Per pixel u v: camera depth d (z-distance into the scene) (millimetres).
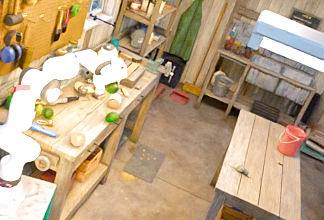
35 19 2642
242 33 5724
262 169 3117
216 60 5361
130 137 4454
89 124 2812
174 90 5804
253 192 2816
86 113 2920
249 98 5926
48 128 2622
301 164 5264
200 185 4183
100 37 3980
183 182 4135
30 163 3331
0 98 2692
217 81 5552
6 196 2133
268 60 5634
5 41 2360
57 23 2953
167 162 4346
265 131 3704
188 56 5976
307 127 5806
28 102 1954
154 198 3784
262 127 3757
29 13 2545
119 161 4094
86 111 2943
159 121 5043
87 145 2607
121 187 3768
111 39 4105
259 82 5359
